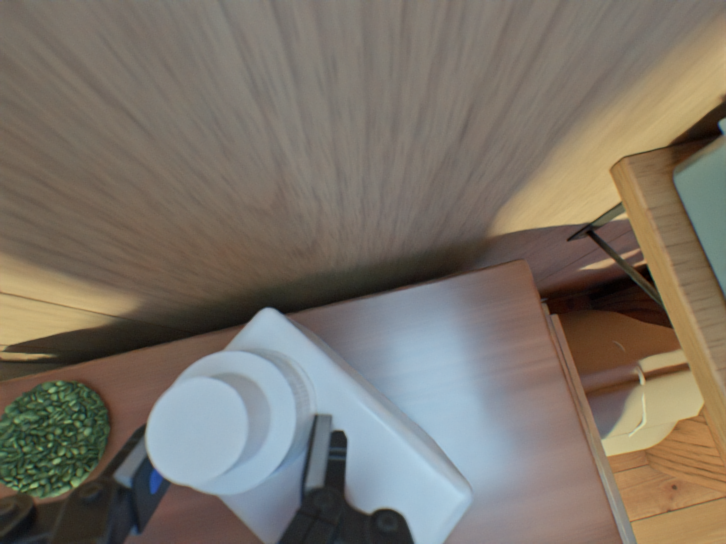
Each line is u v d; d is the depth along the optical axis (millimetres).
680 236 211
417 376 292
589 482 275
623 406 684
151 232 177
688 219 213
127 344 385
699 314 201
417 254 320
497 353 295
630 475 1009
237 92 110
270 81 109
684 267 207
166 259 210
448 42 111
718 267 201
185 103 110
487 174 202
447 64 119
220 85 106
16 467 272
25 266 180
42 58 88
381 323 301
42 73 91
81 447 273
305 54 103
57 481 268
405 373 292
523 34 115
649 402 688
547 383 290
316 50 103
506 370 292
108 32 86
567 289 951
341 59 108
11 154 113
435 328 300
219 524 270
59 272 194
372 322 301
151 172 135
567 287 901
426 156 170
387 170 173
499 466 278
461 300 305
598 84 148
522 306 303
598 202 299
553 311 1105
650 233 215
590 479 276
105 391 291
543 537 268
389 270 349
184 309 312
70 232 161
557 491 274
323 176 165
